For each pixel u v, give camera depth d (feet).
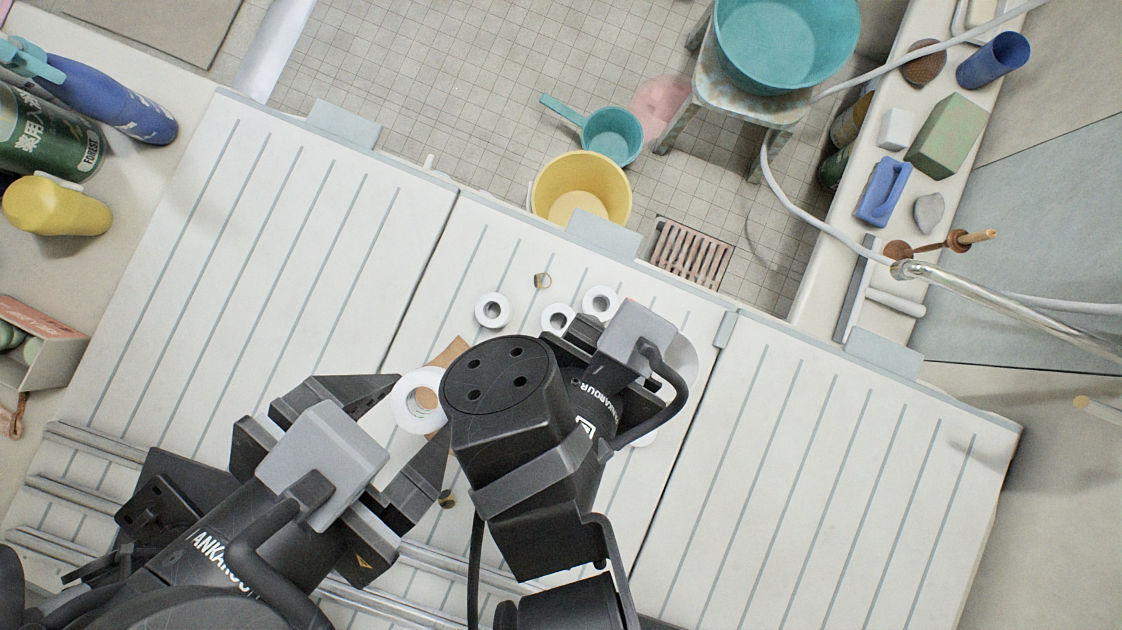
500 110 3.898
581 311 1.922
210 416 1.888
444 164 3.863
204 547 0.614
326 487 0.546
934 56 2.782
